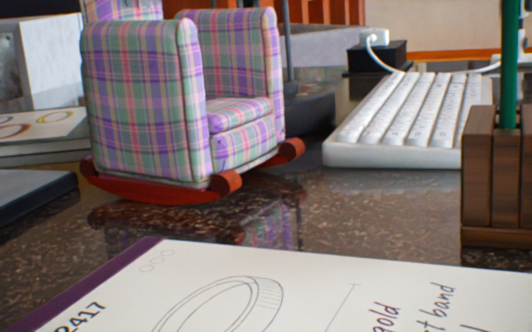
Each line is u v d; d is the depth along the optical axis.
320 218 0.417
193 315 0.283
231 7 2.983
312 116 0.635
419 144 0.505
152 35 0.419
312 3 4.426
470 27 6.554
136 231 0.421
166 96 0.425
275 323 0.271
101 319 0.286
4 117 0.814
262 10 0.495
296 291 0.297
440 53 6.709
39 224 0.450
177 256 0.347
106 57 0.444
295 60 2.155
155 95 0.430
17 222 0.458
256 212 0.438
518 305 0.269
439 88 0.708
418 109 0.625
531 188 0.335
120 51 0.436
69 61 1.697
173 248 0.358
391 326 0.261
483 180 0.343
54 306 0.301
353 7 5.429
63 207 0.482
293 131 0.627
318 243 0.378
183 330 0.271
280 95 0.515
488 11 6.454
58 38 1.627
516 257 0.339
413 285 0.293
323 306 0.281
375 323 0.264
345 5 4.981
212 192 0.440
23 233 0.435
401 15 6.753
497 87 0.807
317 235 0.390
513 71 0.340
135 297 0.304
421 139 0.504
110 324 0.281
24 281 0.360
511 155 0.334
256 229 0.408
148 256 0.350
